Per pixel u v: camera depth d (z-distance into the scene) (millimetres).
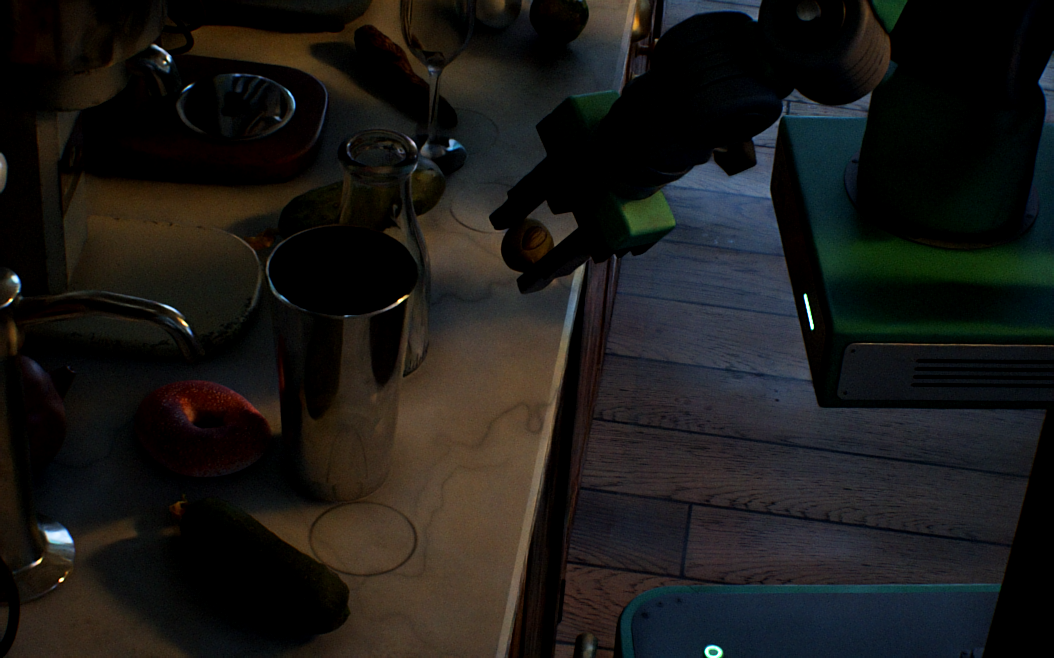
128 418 1752
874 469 3148
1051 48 1901
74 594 1613
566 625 2901
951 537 3057
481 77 2123
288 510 1689
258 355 1815
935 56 1873
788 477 3127
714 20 1610
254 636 1594
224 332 1804
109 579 1626
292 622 1576
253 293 1840
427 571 1651
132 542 1655
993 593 2615
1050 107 3841
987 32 1834
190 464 1696
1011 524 3082
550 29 2144
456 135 2052
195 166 1964
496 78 2123
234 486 1704
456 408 1783
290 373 1628
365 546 1666
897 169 1936
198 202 1958
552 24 2140
